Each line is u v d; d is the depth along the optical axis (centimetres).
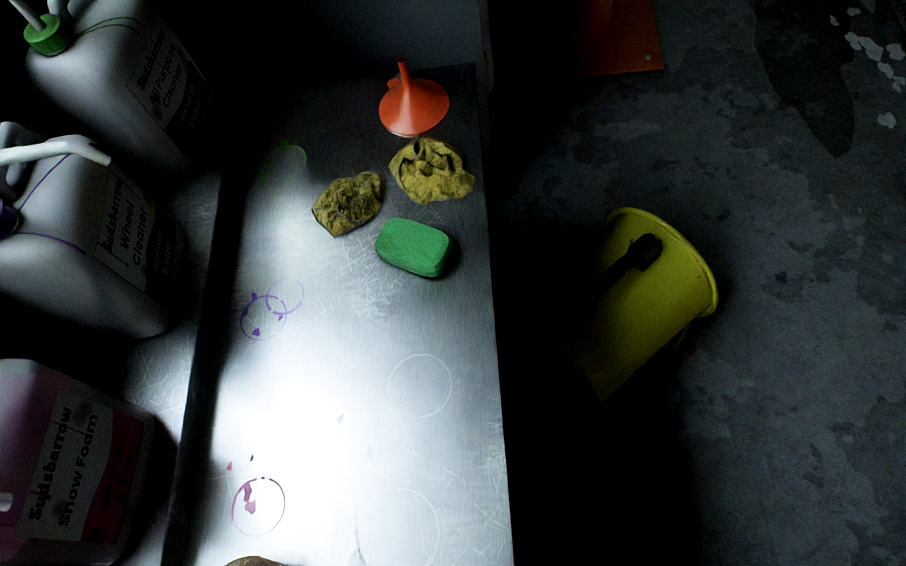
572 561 147.8
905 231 172.5
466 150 95.4
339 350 83.4
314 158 99.3
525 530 152.4
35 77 75.7
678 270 137.5
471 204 90.8
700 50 212.5
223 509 76.0
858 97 194.5
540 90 215.0
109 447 67.0
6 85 78.5
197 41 131.4
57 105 79.6
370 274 88.0
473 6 132.6
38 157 53.9
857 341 161.0
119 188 73.9
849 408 154.0
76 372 82.2
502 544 69.6
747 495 148.6
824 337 162.7
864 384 156.0
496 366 79.1
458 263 86.7
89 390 65.5
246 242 93.8
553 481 156.5
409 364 81.0
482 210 90.1
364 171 96.6
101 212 69.5
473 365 79.6
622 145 199.6
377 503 73.6
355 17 134.1
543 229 189.9
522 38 227.5
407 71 93.0
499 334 176.6
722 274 174.7
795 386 158.2
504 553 69.1
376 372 81.1
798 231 177.2
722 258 176.9
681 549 145.5
